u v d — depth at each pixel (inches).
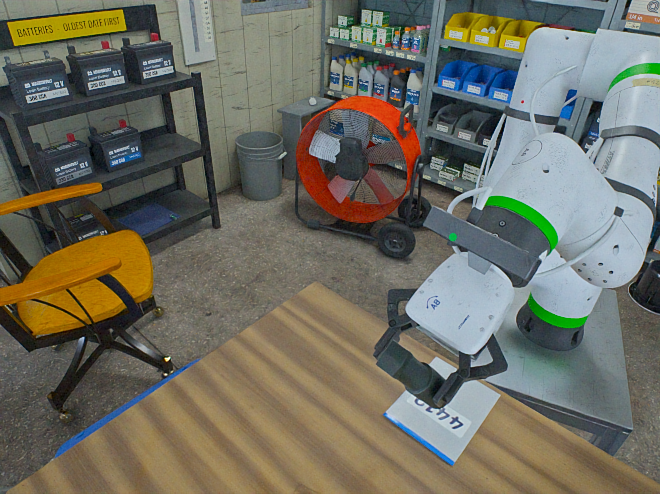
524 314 41.83
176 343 74.46
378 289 87.47
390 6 124.14
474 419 26.43
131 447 24.30
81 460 23.55
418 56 106.37
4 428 60.38
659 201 100.45
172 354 72.50
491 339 19.83
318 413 26.51
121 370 69.46
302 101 119.97
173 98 96.86
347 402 27.20
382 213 98.28
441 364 29.83
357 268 92.76
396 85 115.31
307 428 25.67
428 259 96.07
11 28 68.82
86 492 22.18
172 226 93.25
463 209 114.24
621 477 23.59
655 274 82.79
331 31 121.27
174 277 88.57
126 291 54.09
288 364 29.48
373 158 94.96
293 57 118.30
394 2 122.83
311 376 28.73
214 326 77.97
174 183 105.47
